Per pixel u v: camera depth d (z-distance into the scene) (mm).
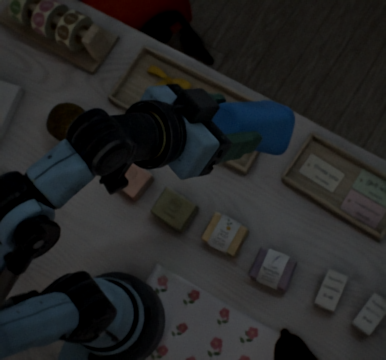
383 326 1079
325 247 1133
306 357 1077
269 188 1179
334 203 1147
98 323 924
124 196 1220
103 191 1230
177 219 1162
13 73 1337
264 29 2186
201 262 1161
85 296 925
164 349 1128
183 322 1136
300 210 1158
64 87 1307
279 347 1089
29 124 1297
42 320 854
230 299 1134
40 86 1317
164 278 1164
